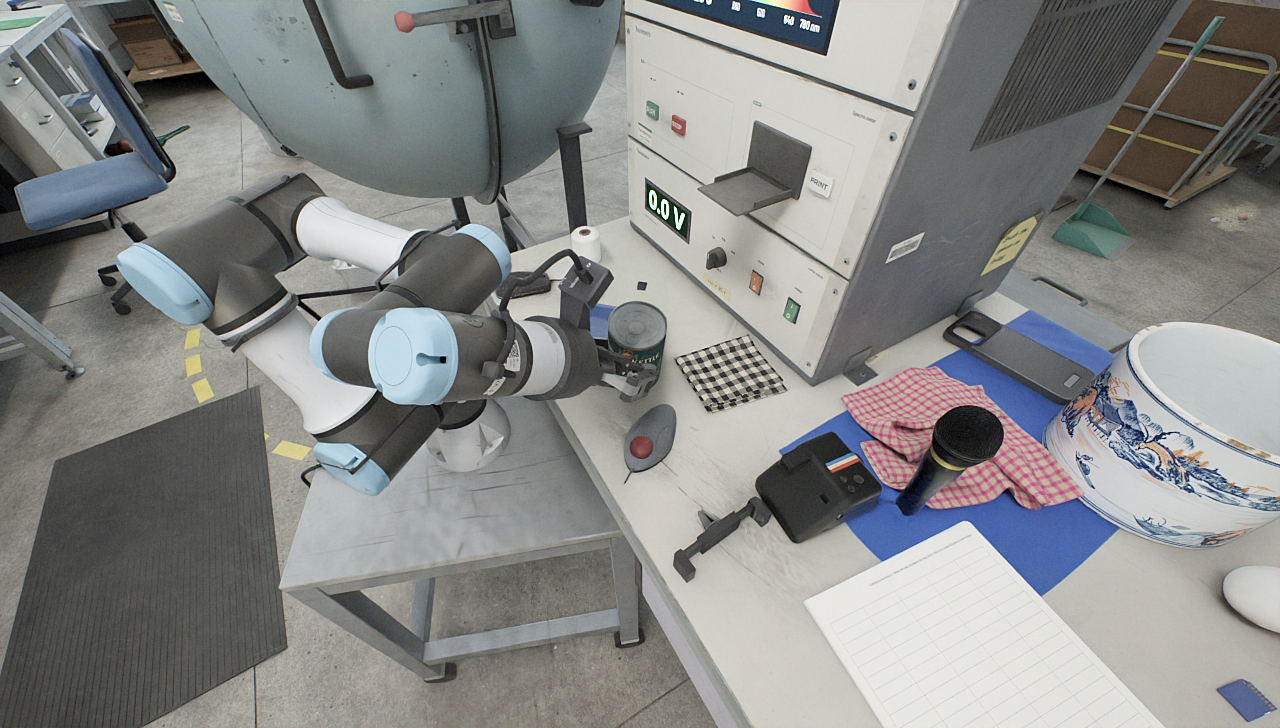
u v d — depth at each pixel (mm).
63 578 1284
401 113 904
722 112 596
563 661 1112
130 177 1893
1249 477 410
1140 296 1902
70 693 1101
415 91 875
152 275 387
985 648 434
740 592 479
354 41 799
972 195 528
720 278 738
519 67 920
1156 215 2292
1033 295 1096
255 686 1105
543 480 705
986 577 475
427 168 1048
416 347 288
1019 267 2057
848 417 619
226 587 1252
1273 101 2156
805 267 572
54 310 2097
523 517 666
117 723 1057
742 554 505
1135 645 436
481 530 656
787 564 496
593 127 3286
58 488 1473
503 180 1219
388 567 626
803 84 480
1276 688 410
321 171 2964
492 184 1156
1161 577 474
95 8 3971
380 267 445
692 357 691
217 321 434
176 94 4121
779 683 426
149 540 1348
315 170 2977
